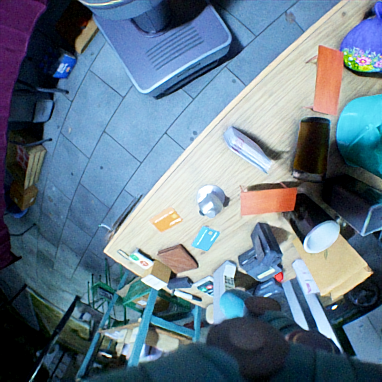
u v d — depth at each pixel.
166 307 0.896
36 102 0.765
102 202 1.311
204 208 0.321
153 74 0.631
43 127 1.028
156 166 1.128
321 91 0.199
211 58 0.634
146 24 0.462
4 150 0.586
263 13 0.631
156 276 0.435
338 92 0.195
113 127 1.019
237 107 0.283
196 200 0.378
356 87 0.228
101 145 1.082
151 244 0.455
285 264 0.463
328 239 0.270
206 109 0.939
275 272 0.410
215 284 0.438
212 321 0.549
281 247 0.429
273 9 0.610
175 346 0.552
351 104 0.234
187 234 0.426
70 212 1.411
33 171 1.109
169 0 0.464
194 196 0.373
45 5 0.290
